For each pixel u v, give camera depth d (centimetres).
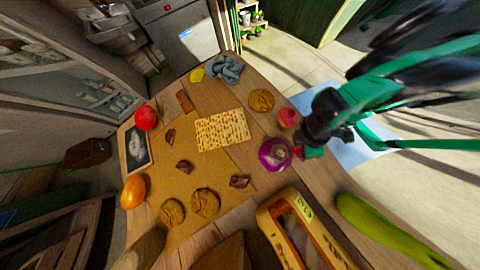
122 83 104.5
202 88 46.7
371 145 35.7
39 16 78.2
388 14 167.2
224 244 23.8
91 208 96.2
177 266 25.4
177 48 118.7
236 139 37.2
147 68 165.0
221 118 40.4
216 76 44.3
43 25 75.2
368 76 11.3
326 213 25.8
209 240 26.7
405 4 172.0
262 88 43.3
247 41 178.2
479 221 79.0
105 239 96.7
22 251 92.9
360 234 23.8
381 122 105.0
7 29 64.3
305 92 56.8
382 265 22.5
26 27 67.5
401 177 87.0
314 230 18.2
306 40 166.8
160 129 42.3
